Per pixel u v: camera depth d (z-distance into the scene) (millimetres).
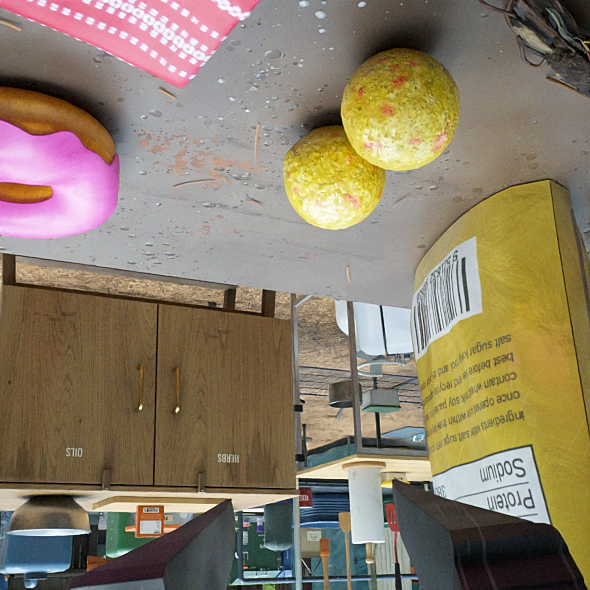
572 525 390
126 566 210
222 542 260
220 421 2292
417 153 321
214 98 364
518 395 420
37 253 522
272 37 325
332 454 6930
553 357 416
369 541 2480
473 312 457
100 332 2217
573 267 438
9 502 2243
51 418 2085
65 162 346
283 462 2339
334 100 369
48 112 343
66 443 2082
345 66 345
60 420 2094
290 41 328
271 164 422
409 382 4158
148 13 288
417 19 318
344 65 344
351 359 2605
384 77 312
